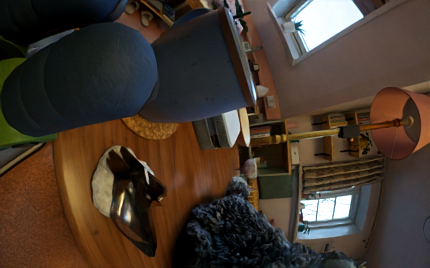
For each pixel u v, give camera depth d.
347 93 0.569
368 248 0.564
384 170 0.582
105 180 0.068
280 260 0.082
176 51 0.061
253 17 1.304
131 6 0.556
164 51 0.064
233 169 0.370
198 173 0.195
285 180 1.124
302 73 0.911
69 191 0.052
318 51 0.700
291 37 1.041
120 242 0.073
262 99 1.408
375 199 0.674
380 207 0.607
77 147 0.062
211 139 0.193
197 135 0.199
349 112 0.911
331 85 0.678
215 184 0.246
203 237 0.121
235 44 0.050
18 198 0.141
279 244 0.102
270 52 1.224
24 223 0.133
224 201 0.191
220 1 0.797
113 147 0.084
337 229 0.976
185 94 0.073
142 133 0.110
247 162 0.340
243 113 0.397
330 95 0.704
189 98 0.075
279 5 0.902
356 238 0.722
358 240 0.698
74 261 0.229
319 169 1.072
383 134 0.315
